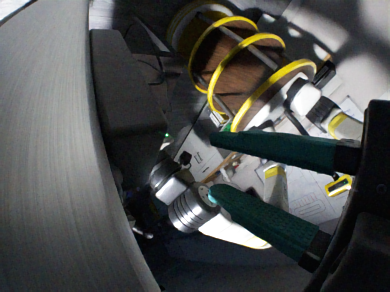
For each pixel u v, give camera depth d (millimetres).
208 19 678
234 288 1846
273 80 473
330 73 946
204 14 743
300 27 1061
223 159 1816
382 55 580
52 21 86
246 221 99
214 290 2048
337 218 1122
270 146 79
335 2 703
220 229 256
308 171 1357
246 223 100
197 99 1799
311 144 59
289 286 1253
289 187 1563
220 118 1753
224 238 277
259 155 87
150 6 712
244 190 2154
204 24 807
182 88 1517
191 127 2309
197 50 720
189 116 2034
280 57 718
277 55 691
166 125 77
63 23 90
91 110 54
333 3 721
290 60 652
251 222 95
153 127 72
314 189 1322
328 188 601
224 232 264
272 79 475
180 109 1807
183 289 2563
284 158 73
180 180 240
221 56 828
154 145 85
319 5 828
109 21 676
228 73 662
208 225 255
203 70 868
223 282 2186
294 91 501
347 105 943
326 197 1220
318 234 71
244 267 2355
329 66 747
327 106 435
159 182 241
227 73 659
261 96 529
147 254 6079
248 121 691
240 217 105
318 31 946
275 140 76
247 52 589
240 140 97
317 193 1298
